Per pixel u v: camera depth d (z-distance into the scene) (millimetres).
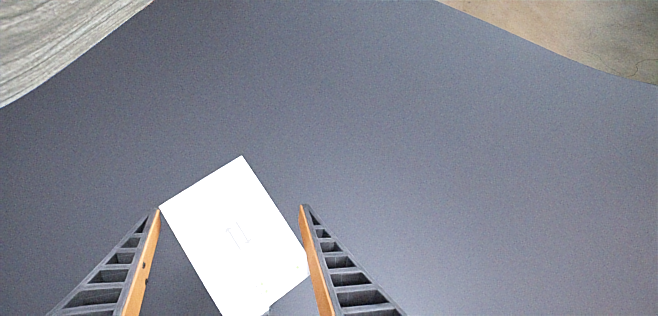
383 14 670
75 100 487
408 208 457
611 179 521
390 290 399
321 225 175
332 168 475
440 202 467
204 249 169
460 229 449
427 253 427
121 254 143
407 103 555
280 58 576
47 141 448
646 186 521
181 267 387
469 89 587
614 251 458
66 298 119
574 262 442
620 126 584
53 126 461
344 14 656
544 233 459
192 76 534
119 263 145
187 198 176
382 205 455
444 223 451
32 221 394
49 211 401
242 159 185
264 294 165
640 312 422
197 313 364
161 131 476
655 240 475
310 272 163
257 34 600
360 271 148
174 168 449
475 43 655
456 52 635
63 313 114
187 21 598
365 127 520
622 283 436
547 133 556
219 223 173
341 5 670
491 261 431
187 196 176
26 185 415
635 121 593
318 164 476
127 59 538
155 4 613
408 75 589
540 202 485
